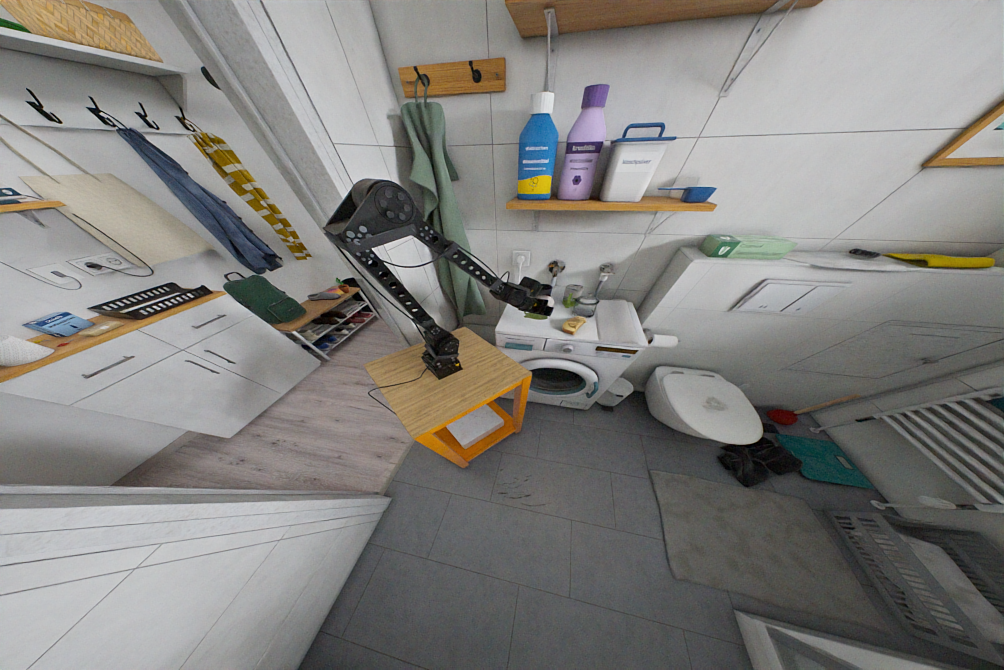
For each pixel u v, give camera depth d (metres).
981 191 0.615
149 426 1.232
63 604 0.308
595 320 0.966
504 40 0.548
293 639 0.707
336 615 0.839
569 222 0.871
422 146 0.698
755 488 1.129
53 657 0.309
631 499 1.103
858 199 0.672
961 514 0.896
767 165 0.646
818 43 0.480
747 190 0.699
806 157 0.620
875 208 0.681
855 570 0.903
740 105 0.566
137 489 0.398
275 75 0.403
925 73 0.487
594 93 0.525
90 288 0.997
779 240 0.725
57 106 0.855
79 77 0.882
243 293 1.369
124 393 0.968
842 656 0.679
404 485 1.170
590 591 0.873
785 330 0.945
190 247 1.215
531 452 1.288
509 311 1.036
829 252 0.791
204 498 0.458
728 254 0.758
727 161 0.654
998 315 0.743
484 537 1.003
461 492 1.140
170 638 0.423
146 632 0.391
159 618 0.403
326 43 0.470
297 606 0.695
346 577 0.903
